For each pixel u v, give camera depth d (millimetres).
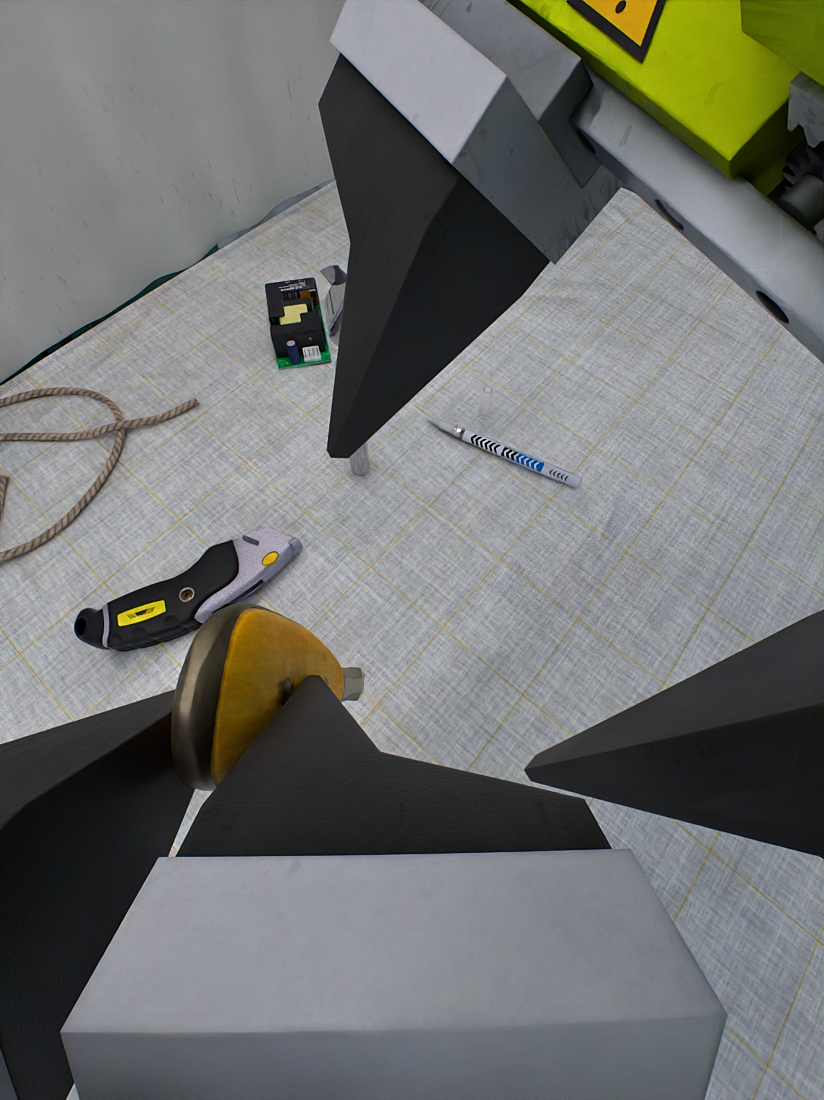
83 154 364
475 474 379
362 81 72
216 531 354
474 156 62
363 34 68
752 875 267
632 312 462
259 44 410
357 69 72
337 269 217
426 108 63
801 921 257
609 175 79
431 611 331
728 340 449
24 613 325
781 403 417
